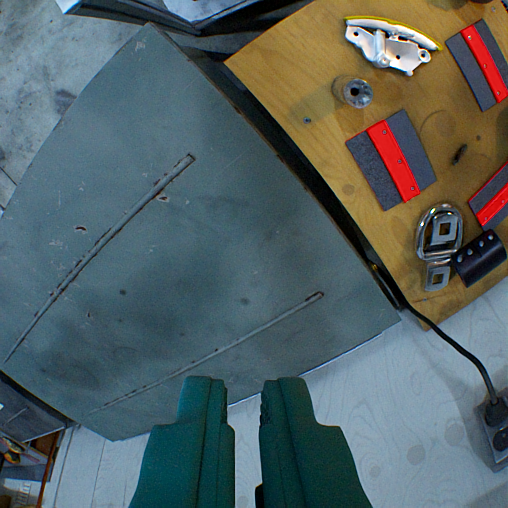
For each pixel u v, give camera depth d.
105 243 0.396
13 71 0.962
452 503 0.267
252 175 0.351
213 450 0.055
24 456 1.101
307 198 0.366
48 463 0.948
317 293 0.441
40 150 0.324
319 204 0.372
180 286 0.436
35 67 0.973
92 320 0.478
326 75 0.294
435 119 0.311
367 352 0.568
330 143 0.336
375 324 0.477
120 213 0.376
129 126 0.317
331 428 0.061
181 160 0.341
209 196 0.365
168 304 0.454
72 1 0.235
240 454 0.581
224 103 0.307
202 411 0.067
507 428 0.257
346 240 0.398
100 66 1.016
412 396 0.443
